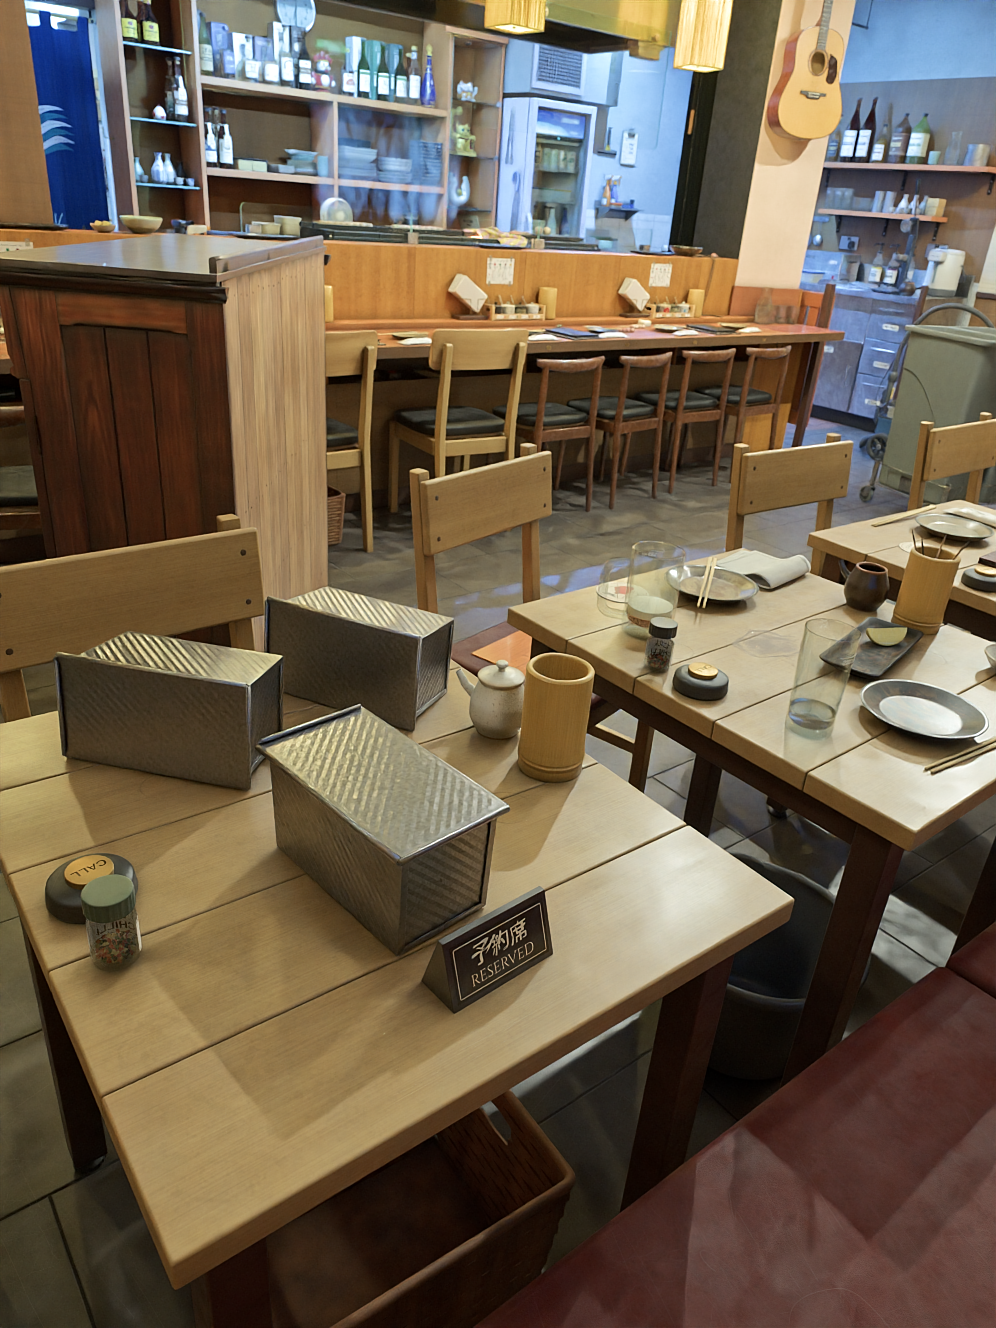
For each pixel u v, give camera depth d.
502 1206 1.248
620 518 4.287
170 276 1.453
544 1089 1.499
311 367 2.266
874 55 6.480
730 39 5.004
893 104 6.452
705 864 0.926
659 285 4.975
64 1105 1.242
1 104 3.114
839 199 6.909
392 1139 0.638
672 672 1.307
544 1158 1.151
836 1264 0.840
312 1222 1.272
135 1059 0.676
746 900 0.882
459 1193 1.324
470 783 0.820
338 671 1.127
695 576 1.632
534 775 1.038
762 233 5.242
